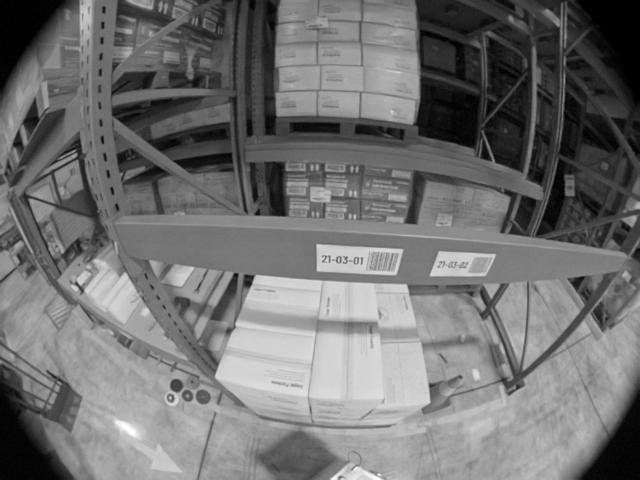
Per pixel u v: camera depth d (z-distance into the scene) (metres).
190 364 0.875
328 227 0.364
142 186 1.772
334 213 1.789
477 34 1.104
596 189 1.257
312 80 1.208
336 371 0.789
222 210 1.849
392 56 1.032
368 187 1.638
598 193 1.220
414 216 1.862
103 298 0.933
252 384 0.718
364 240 0.360
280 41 1.035
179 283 1.288
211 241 0.393
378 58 1.060
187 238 0.396
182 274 1.365
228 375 0.737
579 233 1.850
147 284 0.556
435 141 2.259
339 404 0.732
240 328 0.953
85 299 0.968
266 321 0.998
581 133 1.252
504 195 1.498
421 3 1.003
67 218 1.278
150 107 0.935
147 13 0.288
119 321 0.923
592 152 1.163
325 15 0.873
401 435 1.085
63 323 1.281
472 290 2.206
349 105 1.296
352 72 1.146
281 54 1.096
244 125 1.190
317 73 1.175
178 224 0.380
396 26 0.912
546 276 0.362
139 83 0.607
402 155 1.200
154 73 0.537
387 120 1.323
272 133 2.413
